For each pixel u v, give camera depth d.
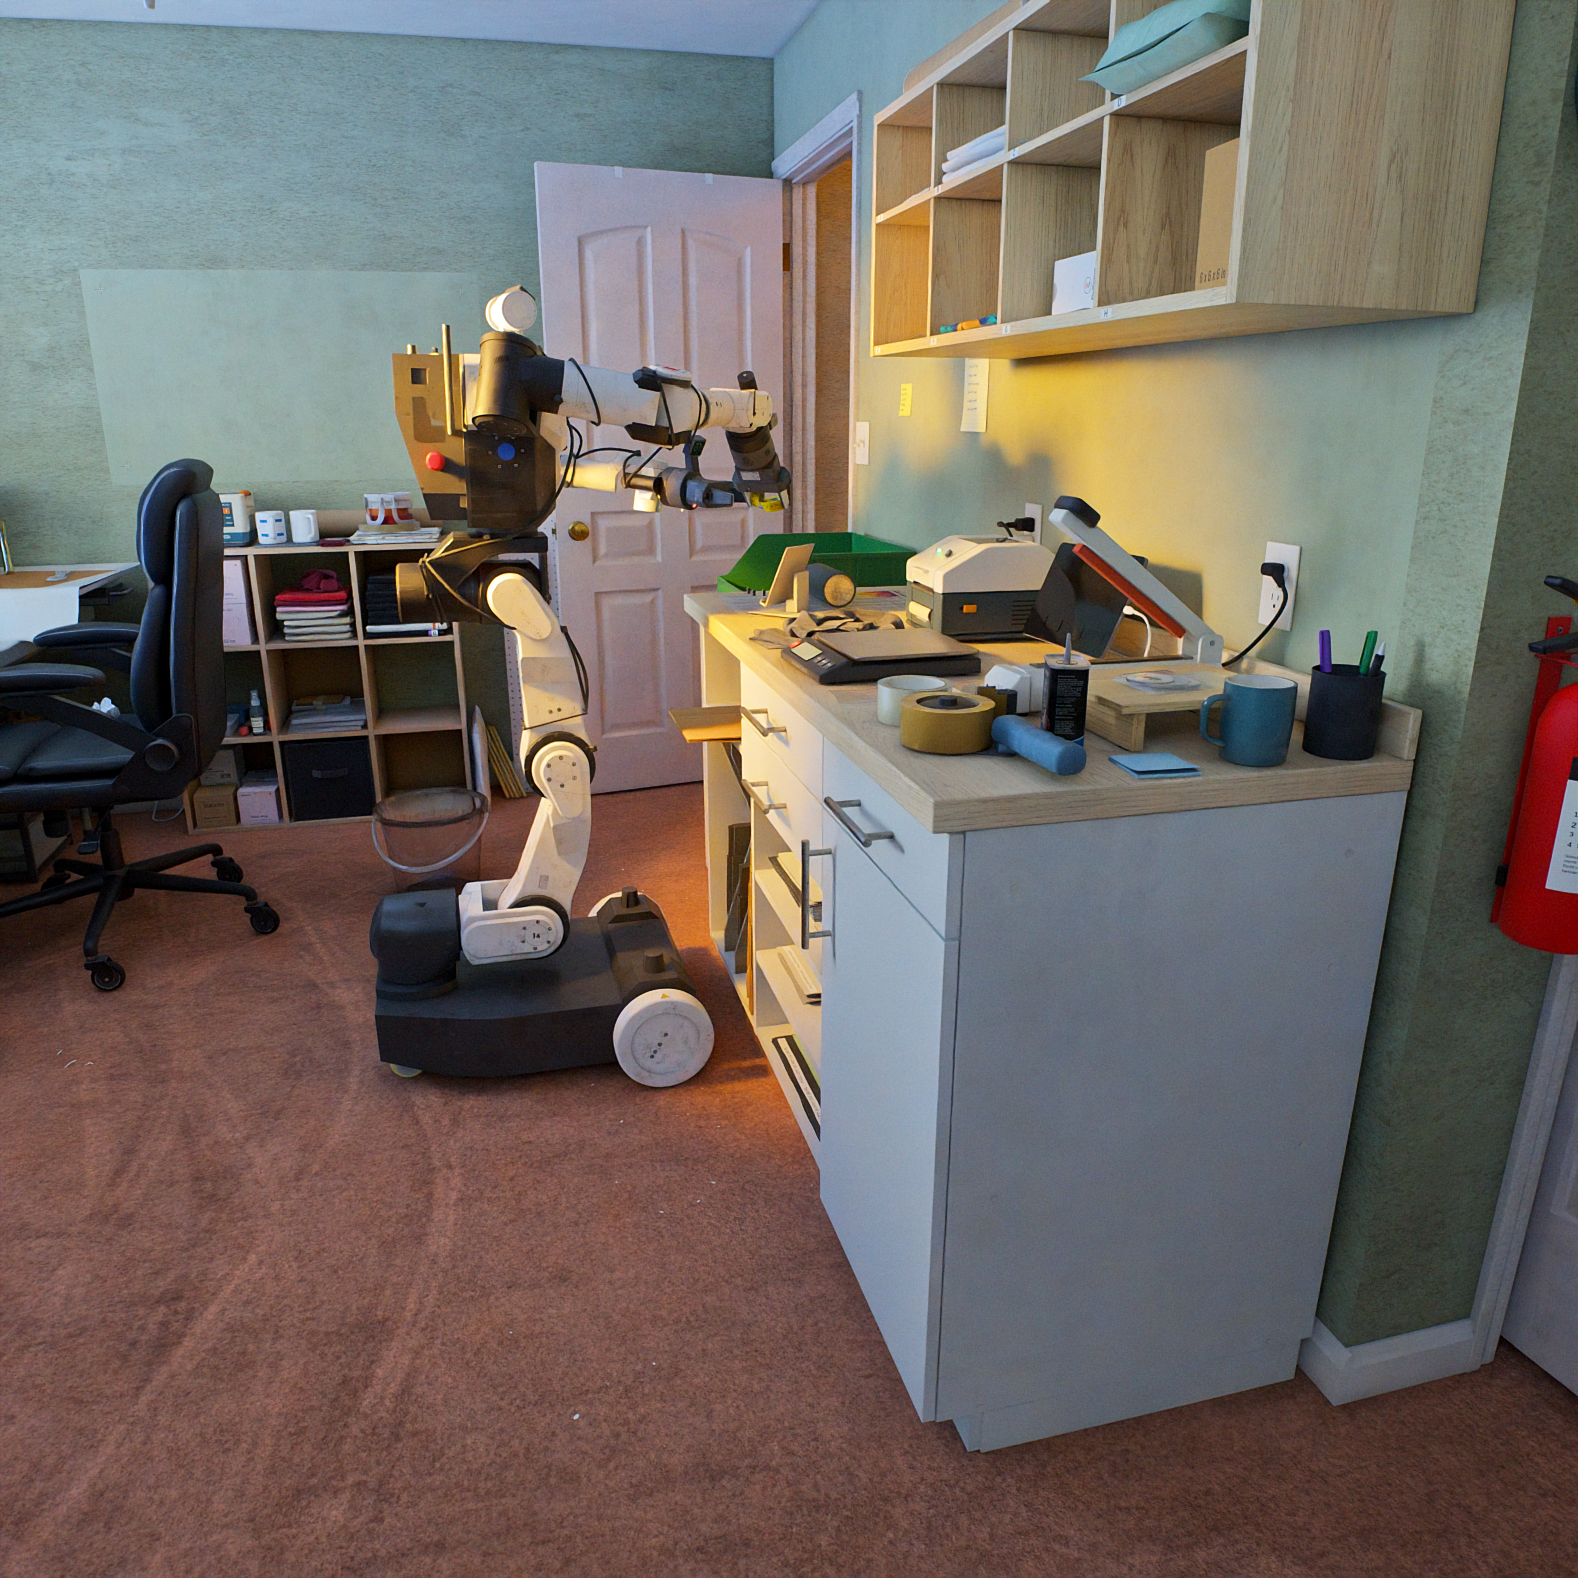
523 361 1.930
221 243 3.609
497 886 2.534
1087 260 1.582
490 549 2.186
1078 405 2.091
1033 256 1.684
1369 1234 1.520
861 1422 1.572
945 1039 1.312
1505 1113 1.518
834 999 1.734
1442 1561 1.360
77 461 3.688
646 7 3.352
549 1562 1.372
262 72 3.499
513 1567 1.365
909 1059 1.418
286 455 3.838
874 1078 1.567
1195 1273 1.521
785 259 3.956
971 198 1.911
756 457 2.338
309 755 3.839
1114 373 1.964
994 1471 1.495
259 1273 1.845
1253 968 1.391
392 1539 1.399
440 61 3.609
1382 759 1.358
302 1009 2.683
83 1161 2.121
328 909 3.234
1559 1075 1.509
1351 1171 1.545
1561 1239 1.573
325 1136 2.205
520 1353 1.690
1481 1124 1.512
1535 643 1.215
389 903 2.377
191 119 3.490
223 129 3.519
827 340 4.162
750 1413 1.587
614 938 2.600
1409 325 1.332
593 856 3.626
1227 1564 1.364
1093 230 1.695
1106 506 2.027
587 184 3.609
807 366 4.082
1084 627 1.852
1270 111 1.120
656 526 4.013
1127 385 1.928
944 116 1.868
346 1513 1.432
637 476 2.608
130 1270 1.847
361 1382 1.634
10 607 3.127
